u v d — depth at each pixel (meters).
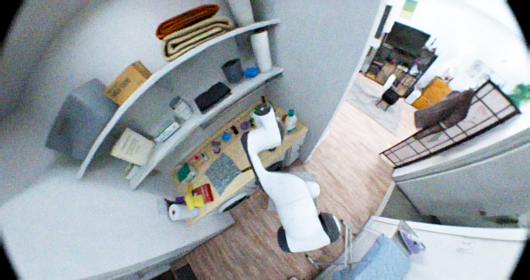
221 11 0.395
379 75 2.127
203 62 0.572
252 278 0.972
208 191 0.804
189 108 0.597
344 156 1.603
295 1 0.279
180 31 0.251
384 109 1.837
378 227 0.812
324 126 0.771
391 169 1.264
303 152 1.438
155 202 0.592
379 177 1.280
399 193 1.044
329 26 0.283
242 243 1.265
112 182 0.352
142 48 0.290
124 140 0.371
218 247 1.260
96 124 0.194
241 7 0.332
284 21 0.401
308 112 0.829
